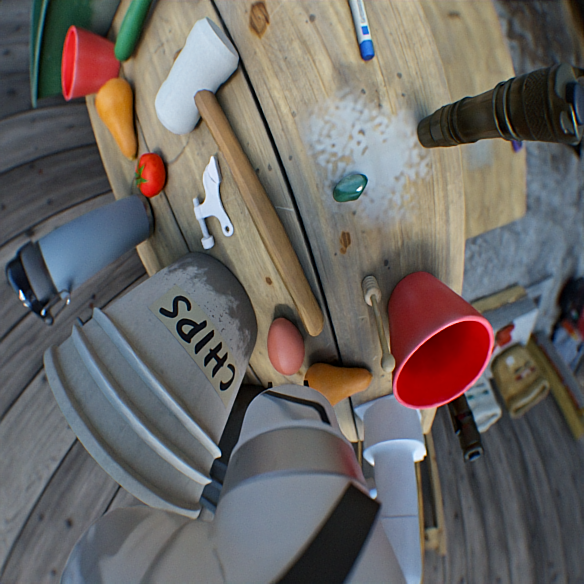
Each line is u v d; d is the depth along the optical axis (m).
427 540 0.333
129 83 0.151
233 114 0.155
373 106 0.114
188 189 0.216
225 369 0.190
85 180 0.239
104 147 0.225
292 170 0.168
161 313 0.150
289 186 0.189
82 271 0.146
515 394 0.369
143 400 0.101
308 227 0.191
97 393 0.076
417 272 0.161
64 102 0.141
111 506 0.165
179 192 0.223
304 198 0.178
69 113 0.163
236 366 0.214
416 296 0.133
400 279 0.177
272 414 0.092
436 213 0.131
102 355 0.093
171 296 0.170
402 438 0.203
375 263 0.181
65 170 0.186
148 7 0.077
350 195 0.146
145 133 0.190
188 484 0.109
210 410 0.157
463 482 0.456
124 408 0.084
